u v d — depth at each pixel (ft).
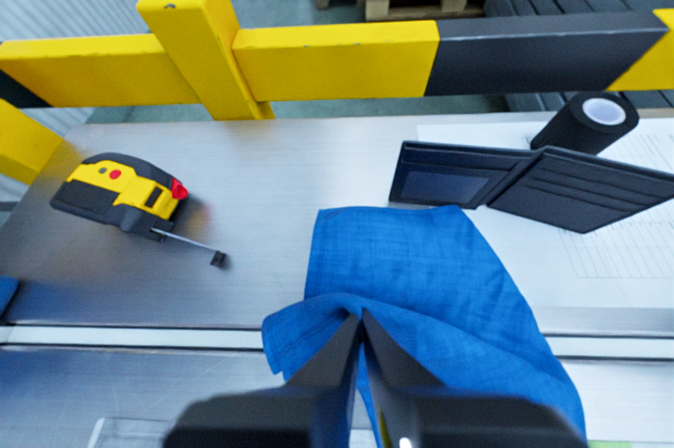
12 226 0.776
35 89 1.006
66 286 0.680
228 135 0.905
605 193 0.527
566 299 0.600
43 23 3.553
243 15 6.438
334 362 0.236
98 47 0.883
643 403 0.506
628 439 0.483
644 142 0.796
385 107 4.652
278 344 0.460
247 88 0.976
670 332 0.560
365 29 0.847
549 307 0.595
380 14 5.037
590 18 0.809
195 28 0.746
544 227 0.685
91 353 0.601
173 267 0.689
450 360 0.428
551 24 0.805
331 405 0.180
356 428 0.512
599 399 0.513
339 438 0.208
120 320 0.632
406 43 0.818
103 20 4.419
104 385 0.569
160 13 0.711
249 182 0.806
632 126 0.620
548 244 0.663
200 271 0.679
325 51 0.846
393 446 0.197
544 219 0.672
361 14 6.167
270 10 6.483
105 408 0.549
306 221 0.732
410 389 0.173
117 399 0.556
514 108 3.814
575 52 0.835
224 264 0.685
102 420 0.537
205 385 0.559
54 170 0.872
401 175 0.611
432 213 0.678
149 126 0.948
